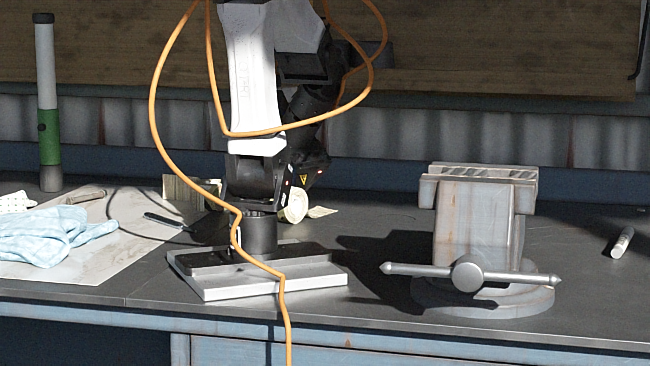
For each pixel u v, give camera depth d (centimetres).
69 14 189.9
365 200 176.8
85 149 196.1
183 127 198.8
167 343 199.0
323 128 191.1
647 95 172.3
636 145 180.0
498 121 184.3
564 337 111.0
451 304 117.2
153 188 184.5
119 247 144.7
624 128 178.9
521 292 118.5
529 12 170.1
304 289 126.3
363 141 189.9
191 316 124.6
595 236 153.2
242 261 129.7
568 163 181.6
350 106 127.9
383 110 189.6
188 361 127.1
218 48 184.3
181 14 184.7
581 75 160.1
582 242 149.8
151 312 125.8
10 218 141.3
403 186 182.5
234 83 126.6
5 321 206.8
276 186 129.5
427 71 165.7
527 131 182.3
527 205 107.5
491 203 107.4
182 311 121.4
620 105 173.6
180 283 128.8
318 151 156.8
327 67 145.0
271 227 130.3
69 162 197.4
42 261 134.8
